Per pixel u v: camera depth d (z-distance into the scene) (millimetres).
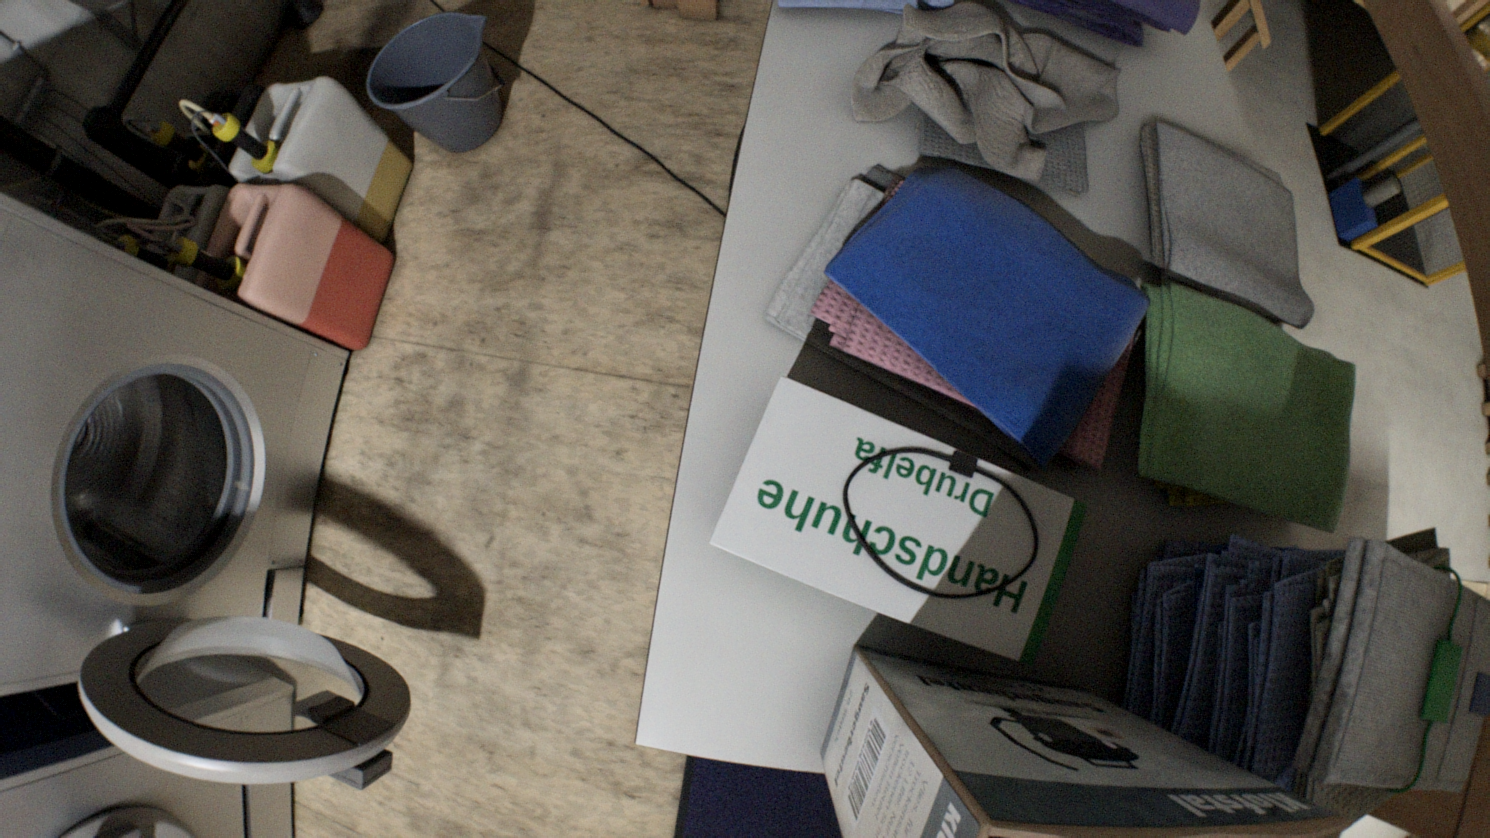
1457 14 1472
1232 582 300
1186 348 381
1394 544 228
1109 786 177
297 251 877
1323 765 170
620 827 949
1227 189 440
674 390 1143
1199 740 277
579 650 1031
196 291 682
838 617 395
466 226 1226
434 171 1262
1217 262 409
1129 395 430
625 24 1360
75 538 480
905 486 346
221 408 818
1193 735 278
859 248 402
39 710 431
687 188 1242
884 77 475
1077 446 383
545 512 1089
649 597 1056
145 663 503
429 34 1093
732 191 467
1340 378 365
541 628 1039
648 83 1311
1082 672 382
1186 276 418
